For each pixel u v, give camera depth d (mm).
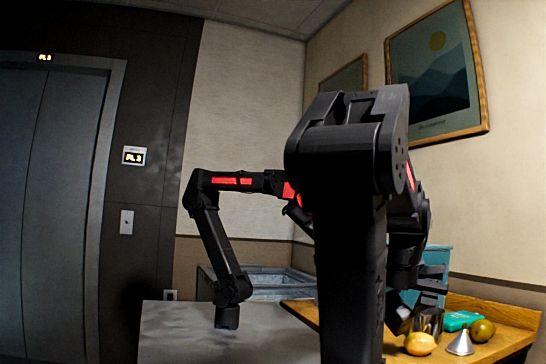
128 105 1883
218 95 2092
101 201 1789
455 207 1022
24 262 1698
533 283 704
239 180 776
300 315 895
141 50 1923
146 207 1893
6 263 1650
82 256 1843
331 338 272
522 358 631
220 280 775
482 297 861
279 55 2268
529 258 733
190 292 1951
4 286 1629
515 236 789
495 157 884
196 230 1992
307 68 2283
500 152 867
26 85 1749
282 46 2282
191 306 915
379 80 1487
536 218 730
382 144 215
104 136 1813
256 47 2208
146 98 1925
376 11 1524
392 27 1401
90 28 1802
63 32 1735
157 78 1954
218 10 1984
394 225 453
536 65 731
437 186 1110
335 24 1937
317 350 650
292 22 2089
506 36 825
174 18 2008
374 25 1540
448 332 719
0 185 1669
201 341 656
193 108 2028
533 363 631
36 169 1767
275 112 2228
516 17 776
